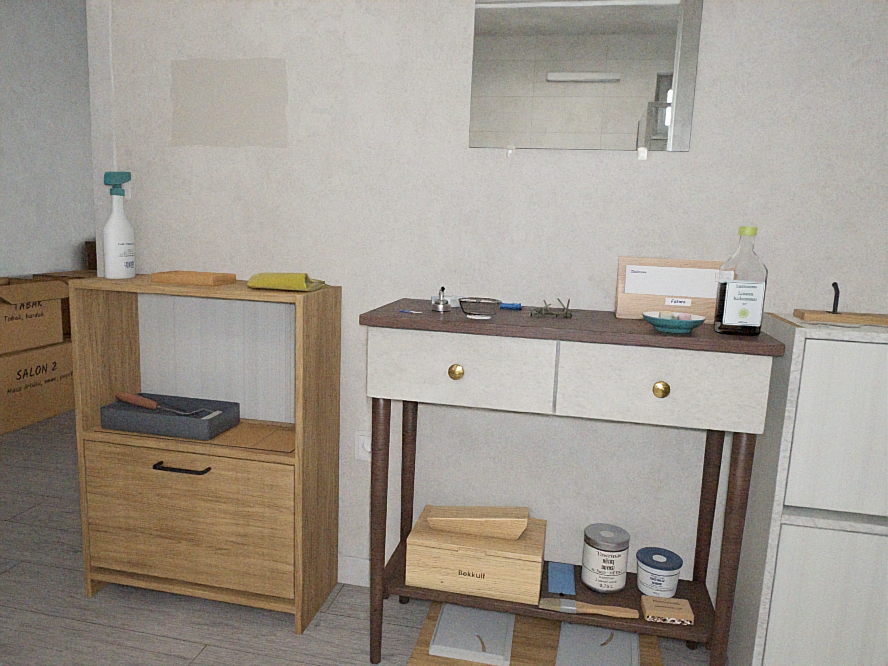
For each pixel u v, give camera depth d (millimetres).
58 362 3159
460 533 1507
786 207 1453
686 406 1238
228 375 1774
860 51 1378
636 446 1601
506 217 1583
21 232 3464
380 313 1359
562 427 1632
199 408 1750
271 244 1720
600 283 1561
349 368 1727
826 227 1442
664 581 1463
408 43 1570
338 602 1723
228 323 1751
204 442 1576
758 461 1431
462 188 1595
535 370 1287
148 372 1825
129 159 1768
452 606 1665
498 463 1681
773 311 1490
